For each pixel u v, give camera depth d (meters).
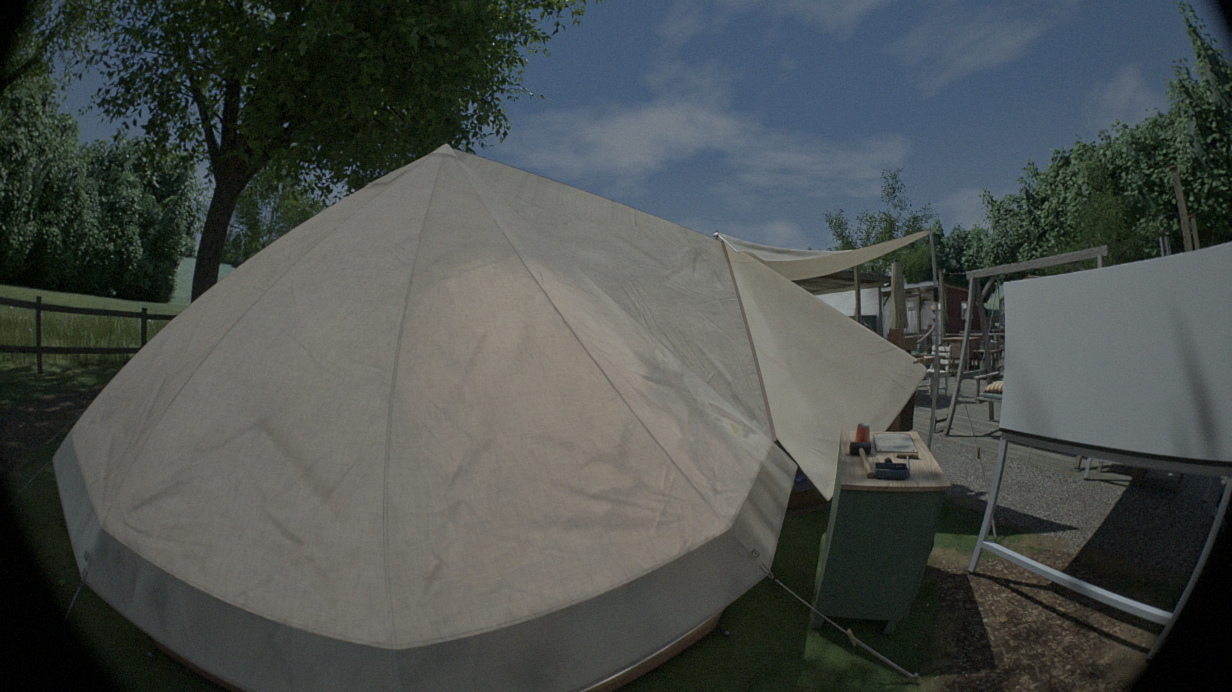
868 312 8.707
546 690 0.538
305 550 0.597
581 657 0.647
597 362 1.746
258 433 0.812
